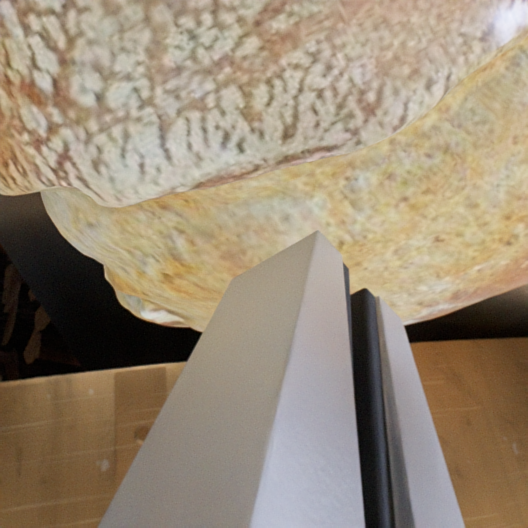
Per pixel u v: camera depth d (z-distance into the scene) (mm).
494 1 74
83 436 269
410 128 84
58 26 77
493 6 74
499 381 336
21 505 250
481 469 298
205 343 57
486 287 104
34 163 88
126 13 73
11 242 282
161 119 76
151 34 73
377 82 73
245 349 50
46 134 84
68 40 77
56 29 78
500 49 75
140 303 140
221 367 50
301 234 89
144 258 105
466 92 85
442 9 72
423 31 72
